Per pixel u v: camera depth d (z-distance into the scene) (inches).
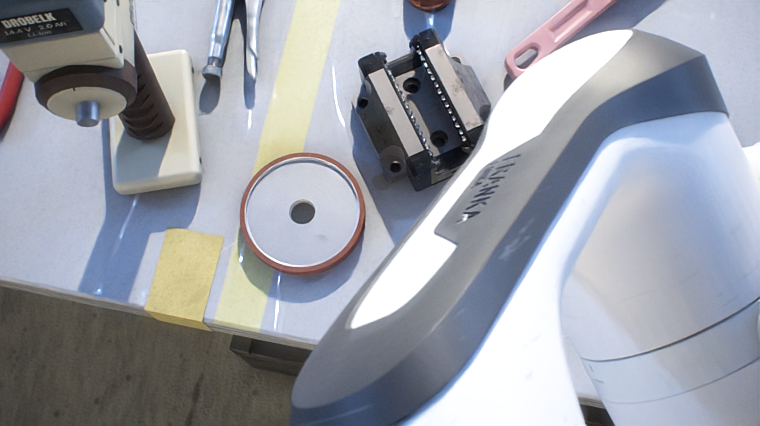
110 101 25.86
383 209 32.31
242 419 59.92
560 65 15.14
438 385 9.41
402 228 32.09
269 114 33.51
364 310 11.12
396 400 9.40
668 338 14.71
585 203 12.42
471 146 31.12
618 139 13.75
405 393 9.41
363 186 32.58
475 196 12.29
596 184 12.81
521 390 9.67
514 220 11.19
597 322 15.27
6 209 33.00
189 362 61.12
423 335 9.73
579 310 15.46
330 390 9.87
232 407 60.17
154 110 31.36
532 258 11.14
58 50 24.04
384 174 32.66
